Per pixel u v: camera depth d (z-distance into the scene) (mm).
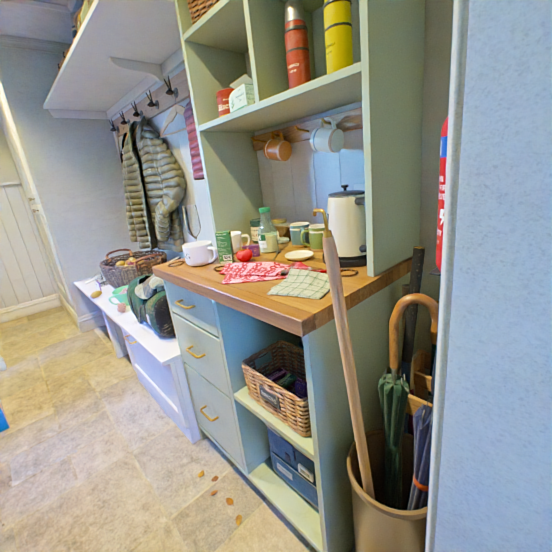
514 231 255
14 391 2041
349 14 759
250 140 1409
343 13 750
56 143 2495
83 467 1405
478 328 298
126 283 2165
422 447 650
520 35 219
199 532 1089
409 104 821
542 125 224
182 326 1230
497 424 311
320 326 673
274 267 979
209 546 1044
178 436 1522
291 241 1269
